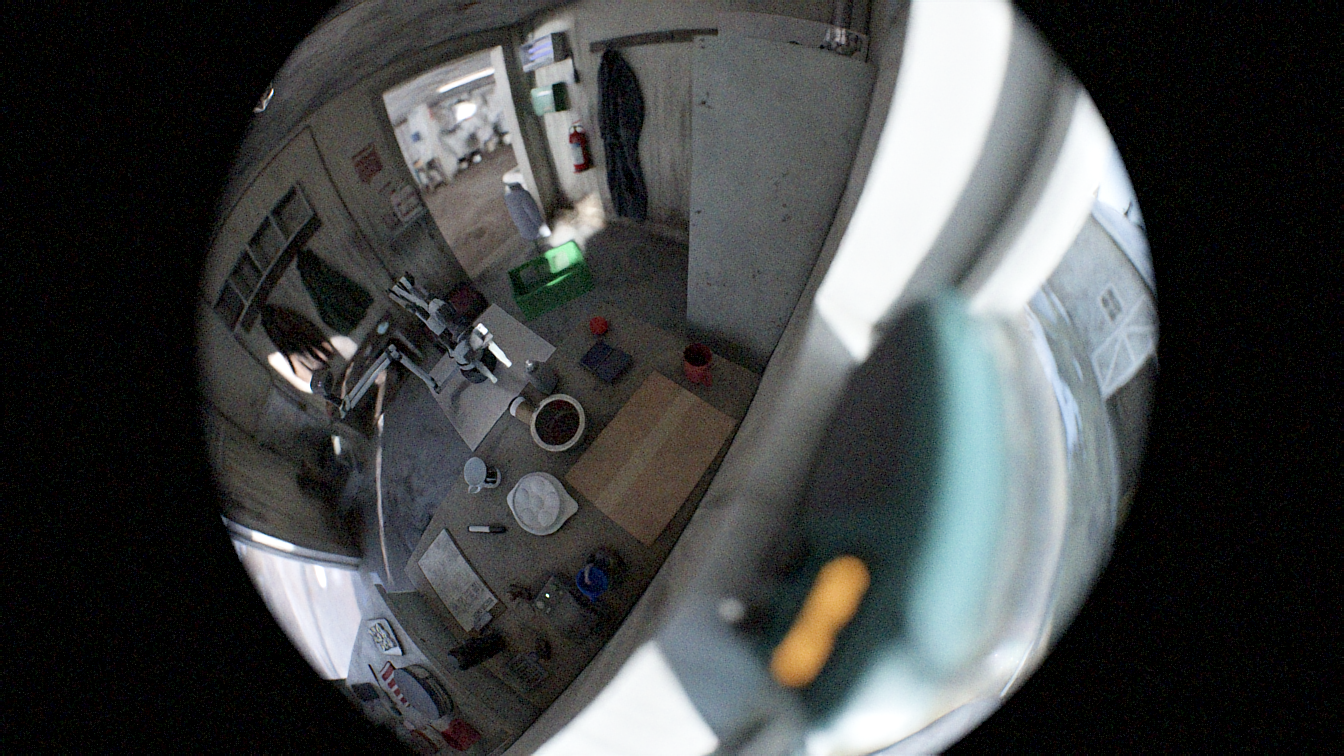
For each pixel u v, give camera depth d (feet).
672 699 0.278
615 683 0.305
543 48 4.025
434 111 11.823
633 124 5.318
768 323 2.631
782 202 1.651
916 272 0.631
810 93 0.987
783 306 2.365
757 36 1.785
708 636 0.390
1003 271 0.337
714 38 0.927
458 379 2.951
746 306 2.621
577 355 2.923
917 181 0.451
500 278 7.366
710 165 1.699
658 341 3.016
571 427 2.455
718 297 2.735
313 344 2.660
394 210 3.965
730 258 2.283
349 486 3.104
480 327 1.928
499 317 3.515
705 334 3.337
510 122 5.823
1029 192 0.192
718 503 1.030
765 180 1.590
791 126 1.211
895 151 0.435
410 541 3.149
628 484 2.185
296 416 2.167
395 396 5.073
